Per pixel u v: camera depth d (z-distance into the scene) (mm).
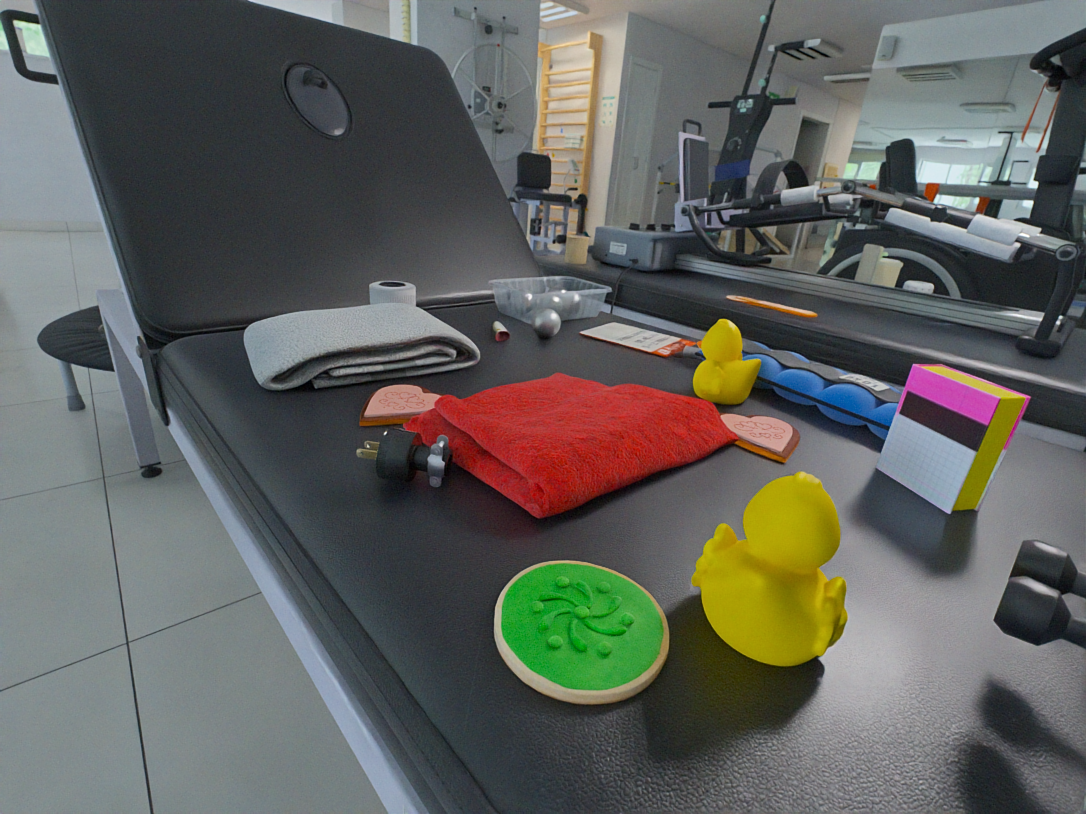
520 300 870
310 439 436
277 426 452
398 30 4636
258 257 766
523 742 217
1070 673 273
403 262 911
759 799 203
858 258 2055
